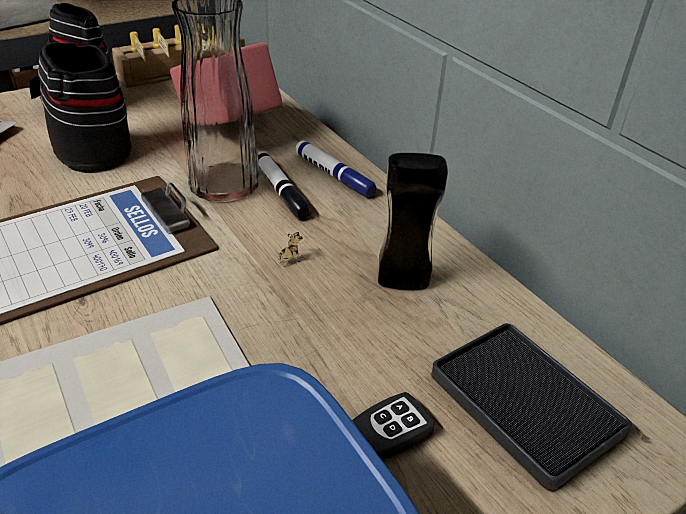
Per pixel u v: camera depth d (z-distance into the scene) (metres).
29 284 0.594
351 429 0.368
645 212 0.510
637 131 0.494
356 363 0.541
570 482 0.460
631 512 0.444
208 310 0.579
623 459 0.477
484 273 0.639
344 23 0.795
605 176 0.533
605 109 0.513
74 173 0.754
